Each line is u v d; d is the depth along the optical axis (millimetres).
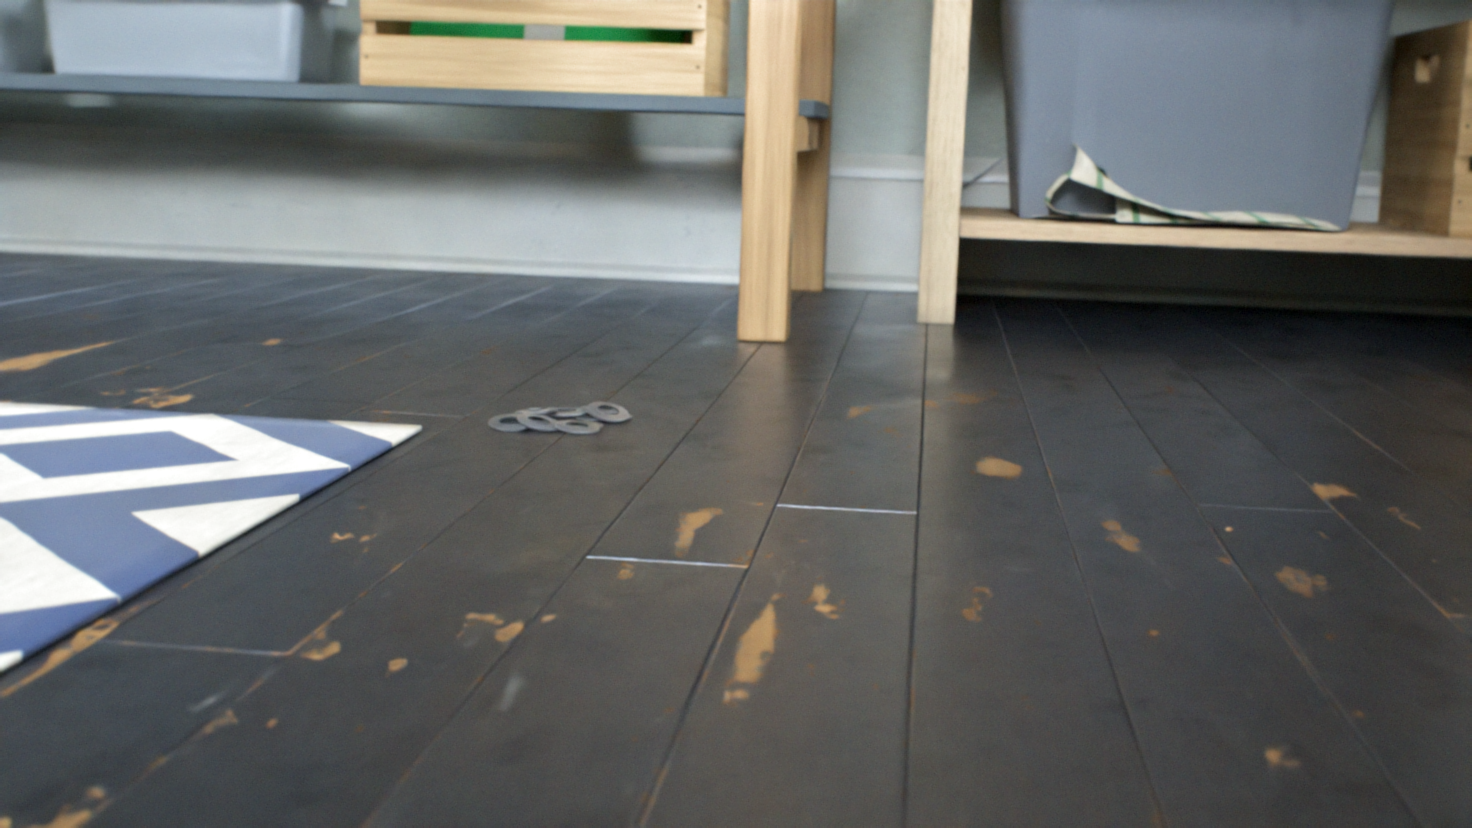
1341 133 1973
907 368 1608
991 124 2378
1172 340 1914
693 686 675
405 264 2473
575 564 854
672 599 797
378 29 2112
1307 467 1181
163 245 2517
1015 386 1518
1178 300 2357
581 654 710
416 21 2161
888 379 1532
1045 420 1340
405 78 2097
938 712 654
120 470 1013
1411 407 1474
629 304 2095
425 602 778
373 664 688
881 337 1845
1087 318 2117
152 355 1524
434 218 2470
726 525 949
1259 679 708
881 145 2399
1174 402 1456
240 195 2497
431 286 2233
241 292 2076
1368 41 1943
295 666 682
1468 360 1823
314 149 2472
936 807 561
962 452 1192
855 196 2398
